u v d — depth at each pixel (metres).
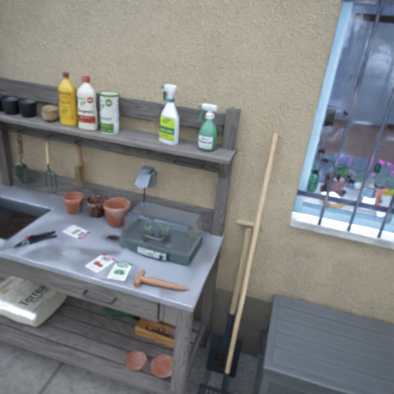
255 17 1.460
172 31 1.576
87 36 1.696
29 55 1.826
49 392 1.911
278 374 1.524
